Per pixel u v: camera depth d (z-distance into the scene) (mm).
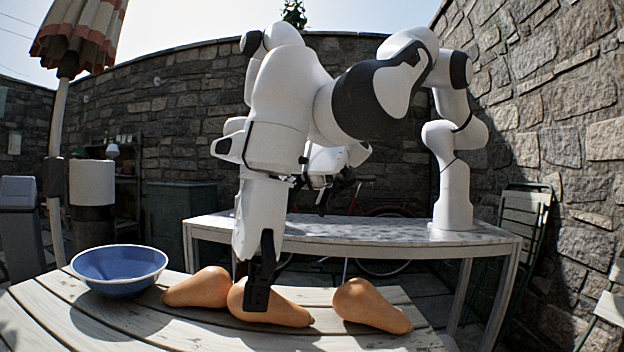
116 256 366
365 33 2429
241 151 300
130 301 290
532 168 904
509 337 821
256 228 268
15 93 1917
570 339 399
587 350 275
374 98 251
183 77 2654
